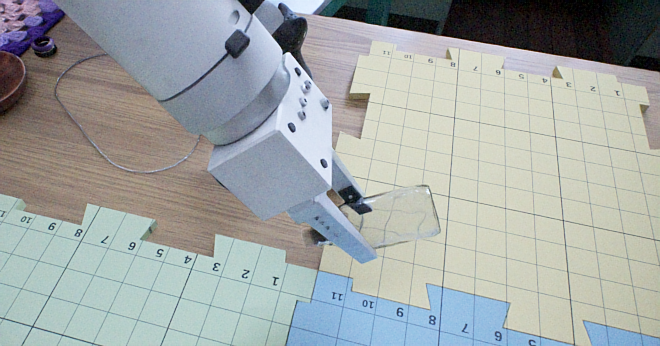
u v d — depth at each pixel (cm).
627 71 57.7
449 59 57.9
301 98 30.7
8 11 61.7
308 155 28.4
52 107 53.1
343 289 40.2
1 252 41.7
